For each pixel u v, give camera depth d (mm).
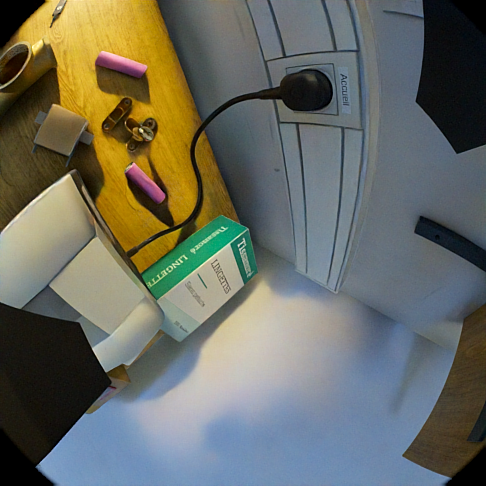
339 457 153
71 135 113
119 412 271
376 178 181
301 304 403
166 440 226
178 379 336
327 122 136
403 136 125
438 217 142
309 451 182
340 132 135
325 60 93
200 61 210
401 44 59
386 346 281
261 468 170
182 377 338
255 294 450
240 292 464
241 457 195
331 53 85
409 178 148
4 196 79
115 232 218
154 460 180
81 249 96
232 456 198
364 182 153
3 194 77
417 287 219
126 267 155
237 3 100
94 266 107
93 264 106
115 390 238
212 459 194
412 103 96
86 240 98
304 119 149
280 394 281
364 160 137
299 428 223
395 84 95
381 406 202
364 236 252
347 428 196
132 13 78
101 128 149
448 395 85
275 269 485
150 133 173
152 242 269
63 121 98
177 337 283
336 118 127
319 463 156
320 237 254
